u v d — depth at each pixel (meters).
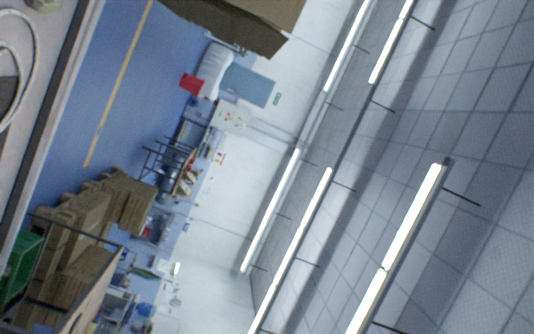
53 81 0.514
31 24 0.409
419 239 4.508
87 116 3.058
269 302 6.907
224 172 10.885
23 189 0.540
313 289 6.804
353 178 7.171
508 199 3.487
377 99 7.666
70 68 0.517
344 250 6.279
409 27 7.617
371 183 6.356
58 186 3.082
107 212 4.085
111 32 2.795
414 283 4.266
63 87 0.521
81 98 2.771
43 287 2.978
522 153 3.559
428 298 3.952
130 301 6.742
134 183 4.539
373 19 10.365
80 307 1.965
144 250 10.123
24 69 0.442
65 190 3.300
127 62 3.490
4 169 0.495
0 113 0.428
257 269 11.115
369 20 10.476
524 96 3.839
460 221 3.975
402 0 8.697
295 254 6.812
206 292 9.421
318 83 10.767
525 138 3.598
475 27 5.256
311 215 6.703
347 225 6.562
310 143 11.053
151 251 10.251
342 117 9.403
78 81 2.589
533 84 3.789
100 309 6.293
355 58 10.478
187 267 10.290
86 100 2.887
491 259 3.399
